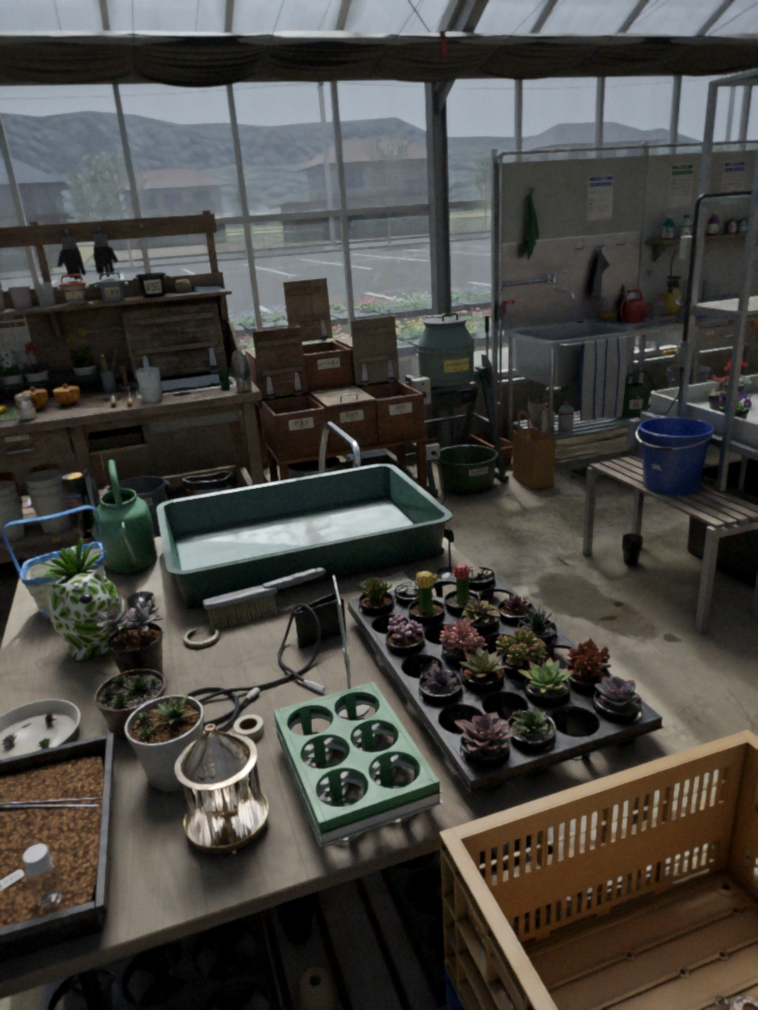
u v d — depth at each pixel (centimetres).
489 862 98.5
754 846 110.9
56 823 103.4
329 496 216.8
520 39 373.0
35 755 114.4
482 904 85.8
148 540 187.7
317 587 172.8
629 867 109.3
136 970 143.8
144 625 135.4
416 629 136.2
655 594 304.6
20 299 366.0
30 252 388.0
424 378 416.1
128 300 378.8
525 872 101.9
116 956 89.9
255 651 148.7
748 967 103.2
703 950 105.9
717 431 289.5
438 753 117.2
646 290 504.7
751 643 267.4
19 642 158.2
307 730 120.5
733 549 310.7
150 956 138.1
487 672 123.9
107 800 104.2
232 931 150.1
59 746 115.9
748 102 498.0
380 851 99.9
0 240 367.9
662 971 103.5
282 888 95.4
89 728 129.0
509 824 97.2
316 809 98.4
